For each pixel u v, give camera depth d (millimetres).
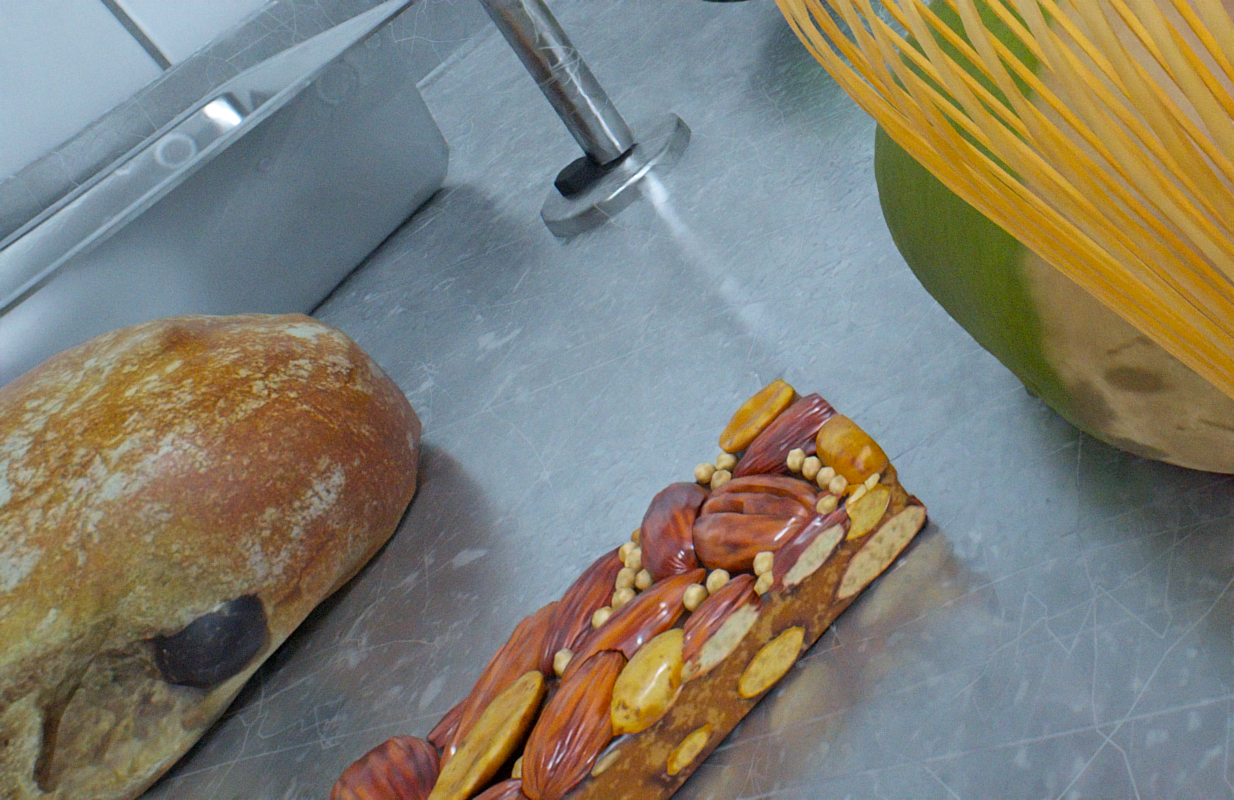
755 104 352
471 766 156
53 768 217
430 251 402
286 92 397
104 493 222
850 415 201
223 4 605
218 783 214
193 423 231
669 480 214
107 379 239
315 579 233
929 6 182
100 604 217
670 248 298
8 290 456
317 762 202
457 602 218
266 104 396
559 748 150
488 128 502
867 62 72
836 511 164
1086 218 52
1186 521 147
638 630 163
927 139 54
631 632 163
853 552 165
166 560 221
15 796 215
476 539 233
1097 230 53
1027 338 144
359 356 265
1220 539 143
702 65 413
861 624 162
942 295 172
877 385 204
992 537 162
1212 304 53
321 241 413
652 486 215
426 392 305
